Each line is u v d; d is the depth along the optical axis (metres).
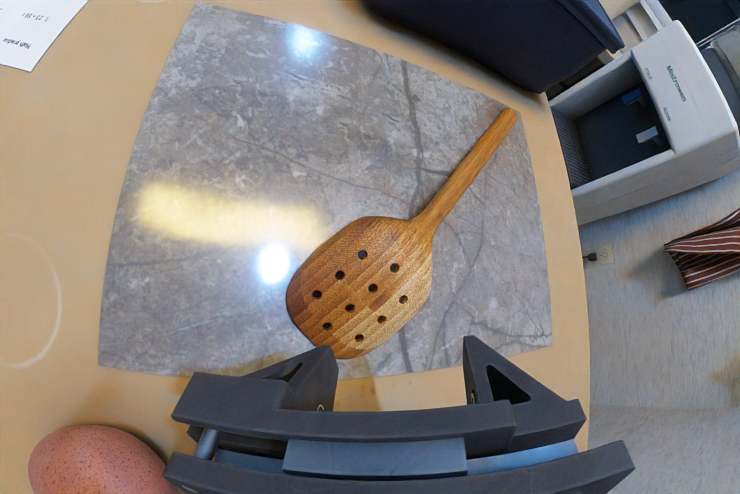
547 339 0.257
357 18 0.265
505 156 0.299
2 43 0.108
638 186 0.644
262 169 0.185
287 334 0.164
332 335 0.165
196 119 0.173
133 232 0.140
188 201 0.159
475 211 0.256
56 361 0.100
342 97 0.228
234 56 0.196
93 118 0.141
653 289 0.749
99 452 0.071
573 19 0.246
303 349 0.165
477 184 0.267
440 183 0.247
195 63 0.181
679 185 0.624
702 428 0.407
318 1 0.250
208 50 0.188
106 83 0.149
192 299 0.146
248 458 0.060
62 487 0.052
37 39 0.125
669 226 0.731
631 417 0.629
